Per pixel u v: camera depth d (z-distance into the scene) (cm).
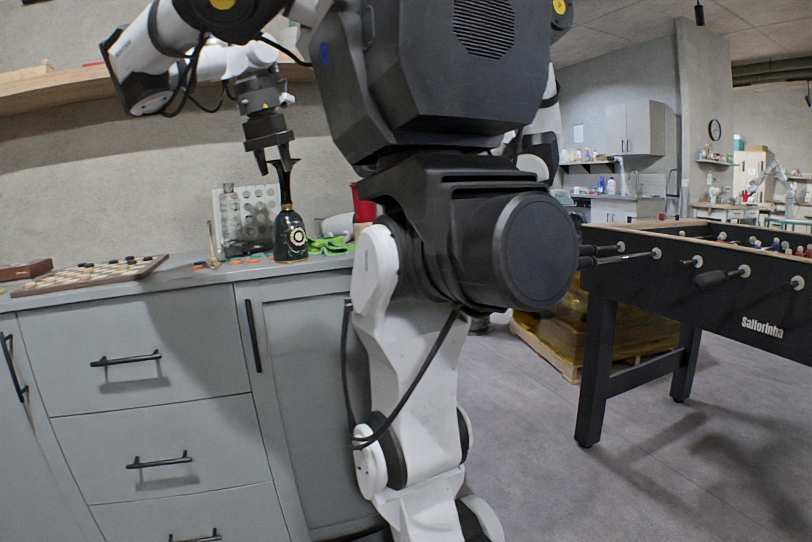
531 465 147.2
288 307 89.6
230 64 71.4
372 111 41.5
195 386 83.5
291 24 104.7
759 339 83.7
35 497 70.4
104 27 91.4
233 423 88.6
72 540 75.8
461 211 37.8
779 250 128.2
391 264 47.0
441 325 59.8
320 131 127.0
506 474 143.2
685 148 385.9
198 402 84.4
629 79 482.9
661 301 113.2
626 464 140.6
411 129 42.9
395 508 66.1
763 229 133.6
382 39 36.4
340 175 132.7
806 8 255.2
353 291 56.0
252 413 90.0
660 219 152.2
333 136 51.2
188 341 81.2
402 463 59.6
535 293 36.3
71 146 96.1
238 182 120.3
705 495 116.0
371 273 49.3
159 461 79.1
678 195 438.4
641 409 177.6
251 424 90.4
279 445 94.2
